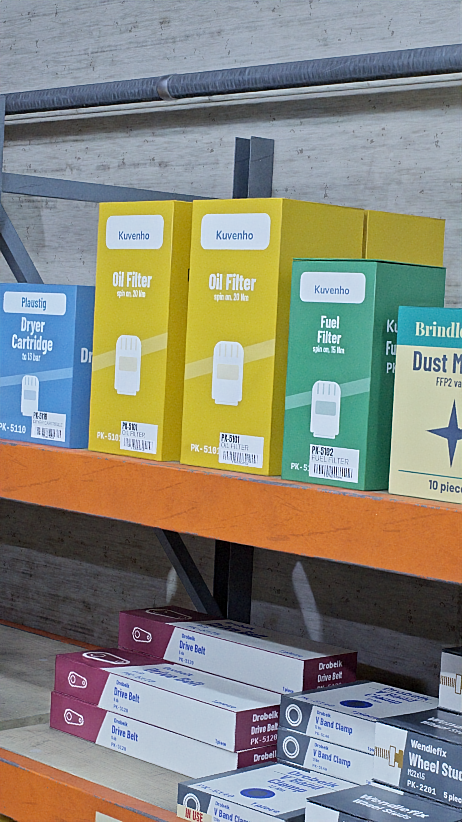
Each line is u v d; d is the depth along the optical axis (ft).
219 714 5.741
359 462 4.831
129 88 7.481
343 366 4.872
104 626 8.104
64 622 8.334
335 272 4.893
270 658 6.031
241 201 5.222
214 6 7.518
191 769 5.868
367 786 5.170
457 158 6.503
